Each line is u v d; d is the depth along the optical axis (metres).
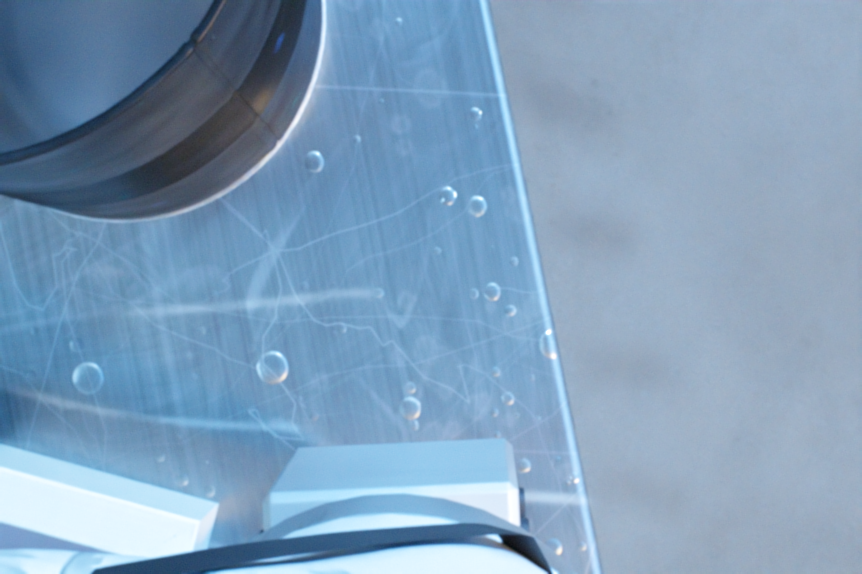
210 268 0.514
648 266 1.478
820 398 1.478
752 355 1.478
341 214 0.514
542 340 0.515
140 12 0.511
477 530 0.296
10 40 0.511
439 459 0.380
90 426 0.513
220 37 0.335
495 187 0.515
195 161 0.427
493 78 0.515
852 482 1.478
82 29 0.511
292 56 0.444
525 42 1.479
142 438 0.513
